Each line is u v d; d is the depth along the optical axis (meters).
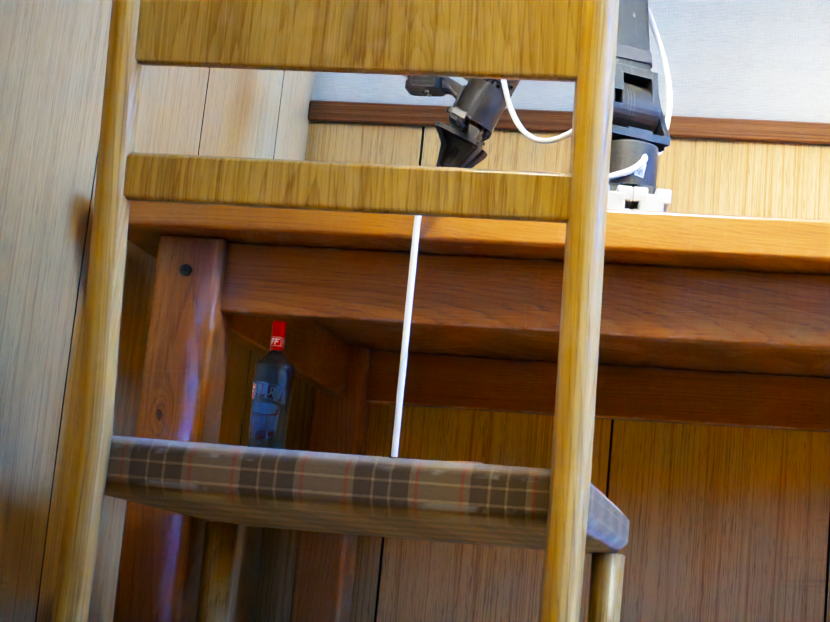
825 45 2.669
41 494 1.785
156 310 1.834
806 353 2.268
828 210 2.606
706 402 2.460
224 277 1.855
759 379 2.459
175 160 1.462
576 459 1.390
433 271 1.831
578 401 1.394
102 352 1.447
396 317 1.823
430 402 2.503
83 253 1.874
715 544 2.503
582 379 1.397
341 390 2.471
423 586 2.534
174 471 1.439
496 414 2.585
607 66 1.423
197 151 2.223
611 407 2.473
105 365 1.447
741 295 1.789
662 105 2.674
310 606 2.420
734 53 2.682
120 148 1.464
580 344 1.399
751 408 2.451
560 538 1.375
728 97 2.666
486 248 1.793
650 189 1.896
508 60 1.436
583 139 1.416
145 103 2.034
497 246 1.779
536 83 2.705
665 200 1.835
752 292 1.789
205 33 1.470
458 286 1.824
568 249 1.412
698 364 2.425
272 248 1.857
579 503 1.384
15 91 1.685
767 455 2.527
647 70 1.961
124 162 1.465
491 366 2.506
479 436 2.579
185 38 1.472
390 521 1.492
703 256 1.749
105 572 1.967
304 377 2.314
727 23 2.695
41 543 1.788
